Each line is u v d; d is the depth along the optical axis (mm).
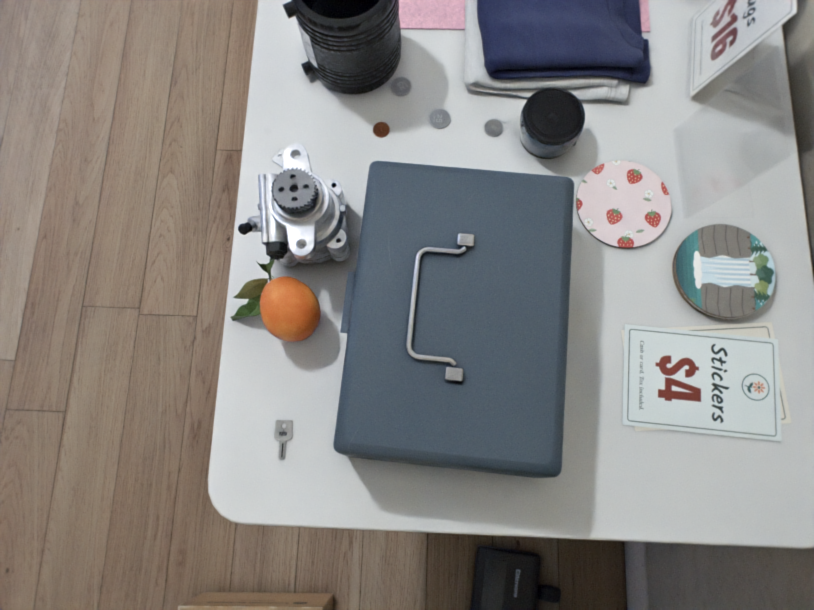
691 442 669
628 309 705
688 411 675
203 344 1469
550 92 724
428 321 613
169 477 1399
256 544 1360
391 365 604
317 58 731
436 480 667
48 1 1710
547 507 657
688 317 701
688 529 648
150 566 1356
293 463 676
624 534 649
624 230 723
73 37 1680
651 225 723
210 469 677
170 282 1508
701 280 698
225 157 1583
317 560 1349
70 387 1454
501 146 757
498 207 639
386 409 594
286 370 700
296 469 674
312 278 725
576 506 657
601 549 1338
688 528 648
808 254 714
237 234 740
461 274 623
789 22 809
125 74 1649
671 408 676
